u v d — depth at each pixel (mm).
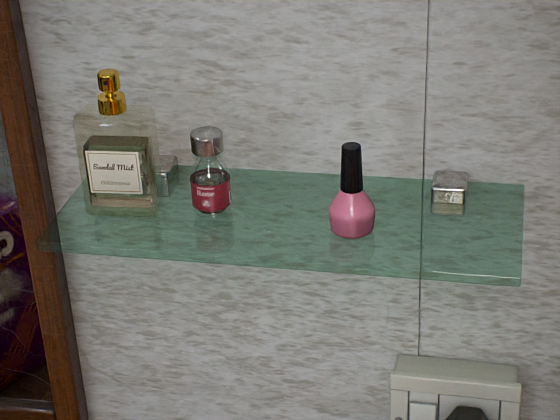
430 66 748
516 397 831
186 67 785
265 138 801
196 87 792
